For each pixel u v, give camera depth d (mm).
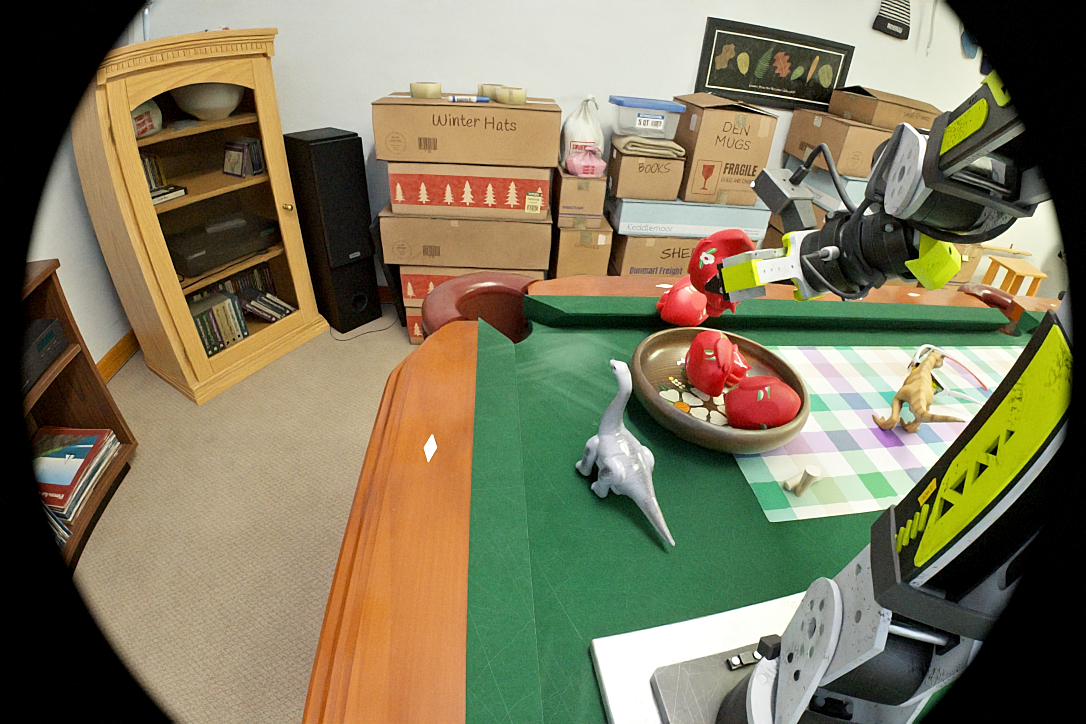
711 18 1700
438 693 283
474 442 472
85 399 1174
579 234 1780
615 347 713
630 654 334
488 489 425
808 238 389
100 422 1227
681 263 1895
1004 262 2224
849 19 1732
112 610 937
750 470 519
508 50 1730
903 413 621
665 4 1678
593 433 554
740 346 659
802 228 399
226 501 1269
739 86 1867
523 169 1597
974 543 175
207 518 1214
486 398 530
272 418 1567
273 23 1568
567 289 776
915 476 520
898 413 565
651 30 1730
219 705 830
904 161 277
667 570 413
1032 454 111
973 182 230
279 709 853
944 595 195
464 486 427
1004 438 127
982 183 227
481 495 419
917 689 185
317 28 1603
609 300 752
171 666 872
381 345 1978
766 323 786
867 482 510
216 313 1651
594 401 603
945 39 1768
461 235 1708
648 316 738
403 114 1464
